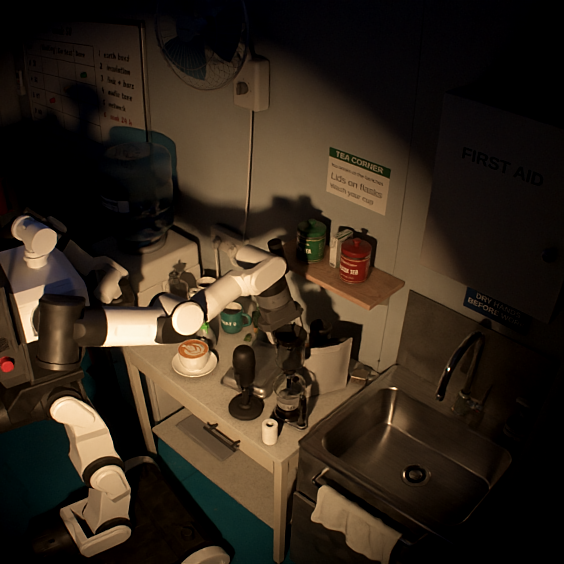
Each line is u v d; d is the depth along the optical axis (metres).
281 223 1.957
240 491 2.151
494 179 1.179
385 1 1.304
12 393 1.392
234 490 2.155
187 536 1.940
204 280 2.242
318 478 1.548
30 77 2.798
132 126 2.299
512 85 1.191
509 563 1.212
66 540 1.787
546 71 1.116
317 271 1.725
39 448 2.524
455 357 1.393
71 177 2.946
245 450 1.791
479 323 1.561
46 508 2.248
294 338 1.579
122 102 2.275
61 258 1.356
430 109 1.375
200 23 1.442
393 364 1.883
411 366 1.817
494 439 1.586
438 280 1.605
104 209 2.055
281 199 1.905
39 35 2.545
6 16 2.764
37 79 2.747
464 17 1.186
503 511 1.156
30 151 3.219
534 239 1.173
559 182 1.073
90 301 2.716
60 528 1.805
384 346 1.875
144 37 1.999
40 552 1.738
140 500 2.122
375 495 1.435
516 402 1.576
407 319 1.742
